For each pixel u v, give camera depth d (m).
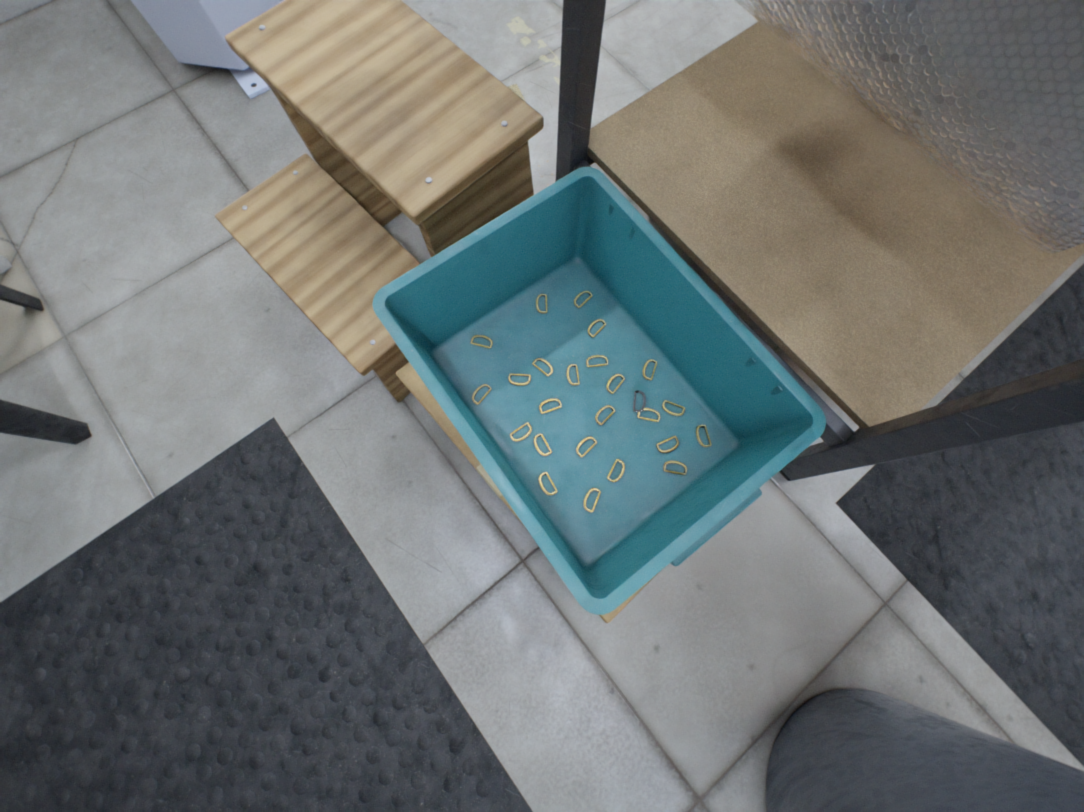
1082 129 0.399
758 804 0.726
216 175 1.039
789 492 0.863
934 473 0.874
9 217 0.998
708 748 0.746
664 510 0.566
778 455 0.458
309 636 0.778
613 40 1.175
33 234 0.988
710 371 0.573
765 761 0.742
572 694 0.764
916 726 0.598
